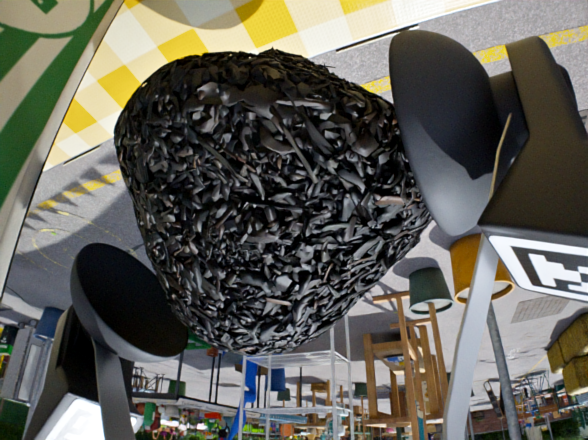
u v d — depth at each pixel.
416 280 2.038
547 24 0.844
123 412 0.067
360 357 3.983
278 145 0.063
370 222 0.073
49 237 1.799
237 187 0.068
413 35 0.055
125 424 0.064
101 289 0.097
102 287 0.097
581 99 1.042
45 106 0.069
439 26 0.881
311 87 0.063
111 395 0.069
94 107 0.213
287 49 0.185
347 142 0.064
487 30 0.879
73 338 0.082
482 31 0.883
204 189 0.070
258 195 0.070
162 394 2.348
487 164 0.051
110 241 1.818
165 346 0.096
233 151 0.065
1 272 0.051
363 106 0.066
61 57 0.077
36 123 0.066
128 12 0.163
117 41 0.176
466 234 1.749
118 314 0.098
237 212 0.070
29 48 0.068
